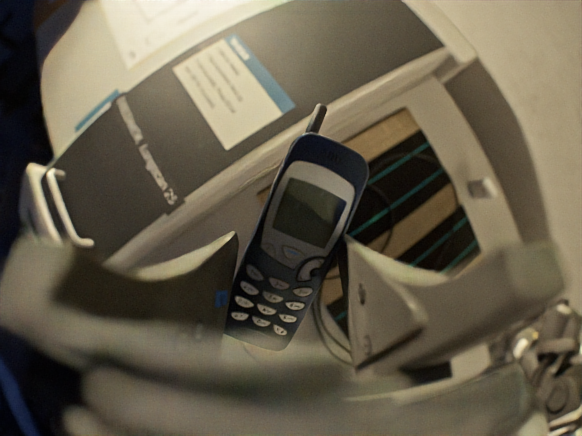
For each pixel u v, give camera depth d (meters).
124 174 0.297
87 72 0.372
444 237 0.393
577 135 0.215
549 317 0.199
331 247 0.132
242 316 0.134
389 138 0.391
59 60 0.368
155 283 0.057
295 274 0.131
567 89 0.192
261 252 0.129
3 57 1.045
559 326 0.177
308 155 0.124
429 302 0.051
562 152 0.266
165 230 0.313
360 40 0.315
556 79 0.204
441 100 0.401
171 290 0.064
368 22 0.316
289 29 0.311
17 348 1.032
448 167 0.398
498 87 0.340
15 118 1.066
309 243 0.133
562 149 0.264
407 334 0.060
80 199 0.293
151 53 0.378
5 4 1.010
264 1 0.390
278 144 0.308
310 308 0.383
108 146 0.297
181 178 0.301
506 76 0.306
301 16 0.312
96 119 0.296
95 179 0.295
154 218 0.299
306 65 0.310
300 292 0.132
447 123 0.400
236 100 0.305
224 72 0.305
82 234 0.293
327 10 0.314
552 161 0.300
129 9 0.376
